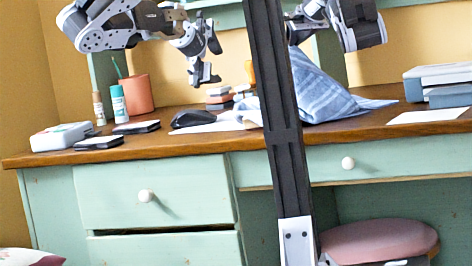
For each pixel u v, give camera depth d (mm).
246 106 2404
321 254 2085
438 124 2087
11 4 3056
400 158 2166
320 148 2235
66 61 3170
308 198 2024
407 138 2151
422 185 2726
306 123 2327
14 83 3045
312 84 2321
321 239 2471
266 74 1988
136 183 2419
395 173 2178
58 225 2562
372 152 2189
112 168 2438
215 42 2307
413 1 2659
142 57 3059
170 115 2817
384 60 2764
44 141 2545
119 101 2832
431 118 2122
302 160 2014
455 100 2218
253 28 1985
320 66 2626
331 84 2322
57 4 3141
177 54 3010
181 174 2365
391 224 2484
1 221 2946
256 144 2260
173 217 2398
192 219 2378
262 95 1996
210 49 2318
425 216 2741
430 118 2124
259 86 1994
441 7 2671
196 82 2212
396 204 2767
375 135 2146
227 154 2328
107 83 2950
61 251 2575
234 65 2944
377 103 2409
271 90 1992
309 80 2321
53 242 2580
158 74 3049
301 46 2851
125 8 2002
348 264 2322
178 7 2144
